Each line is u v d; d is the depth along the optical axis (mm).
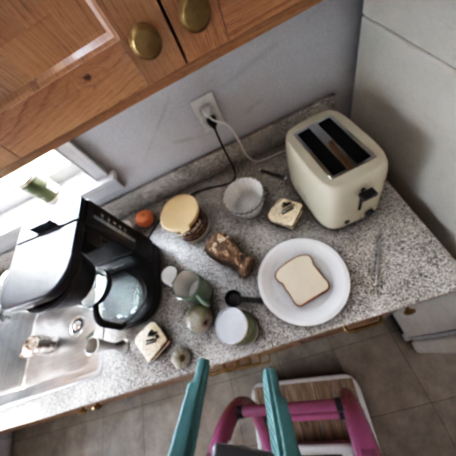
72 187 832
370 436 498
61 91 295
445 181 524
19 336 1057
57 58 274
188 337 662
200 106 688
